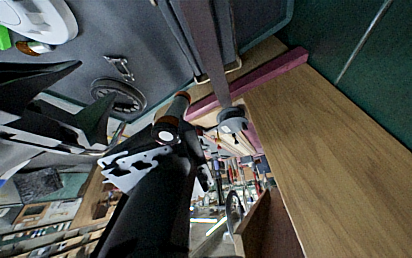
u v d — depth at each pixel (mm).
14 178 2384
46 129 117
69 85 257
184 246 64
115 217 87
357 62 133
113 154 99
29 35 158
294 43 235
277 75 237
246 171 1726
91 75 244
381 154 122
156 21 181
